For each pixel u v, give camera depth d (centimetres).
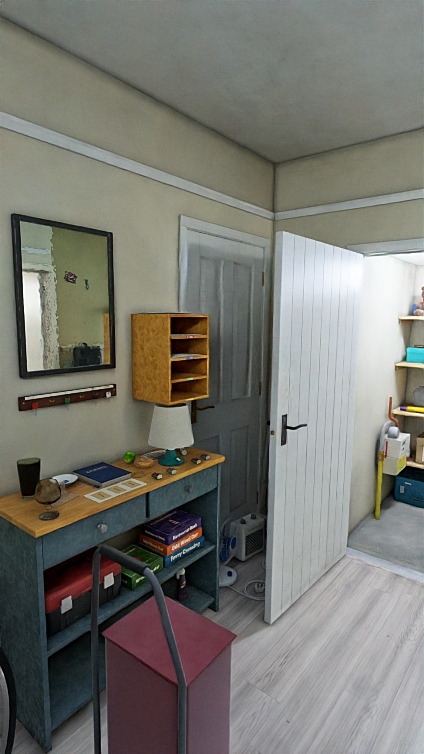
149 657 111.0
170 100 203.9
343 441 261.8
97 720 121.5
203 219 237.6
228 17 147.0
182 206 224.1
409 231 239.9
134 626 122.1
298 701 174.4
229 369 270.3
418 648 203.2
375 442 335.6
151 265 211.5
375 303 305.2
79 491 169.9
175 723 104.5
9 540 153.2
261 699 175.1
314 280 214.9
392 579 256.9
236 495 291.0
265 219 284.7
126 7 142.8
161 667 107.8
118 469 188.6
